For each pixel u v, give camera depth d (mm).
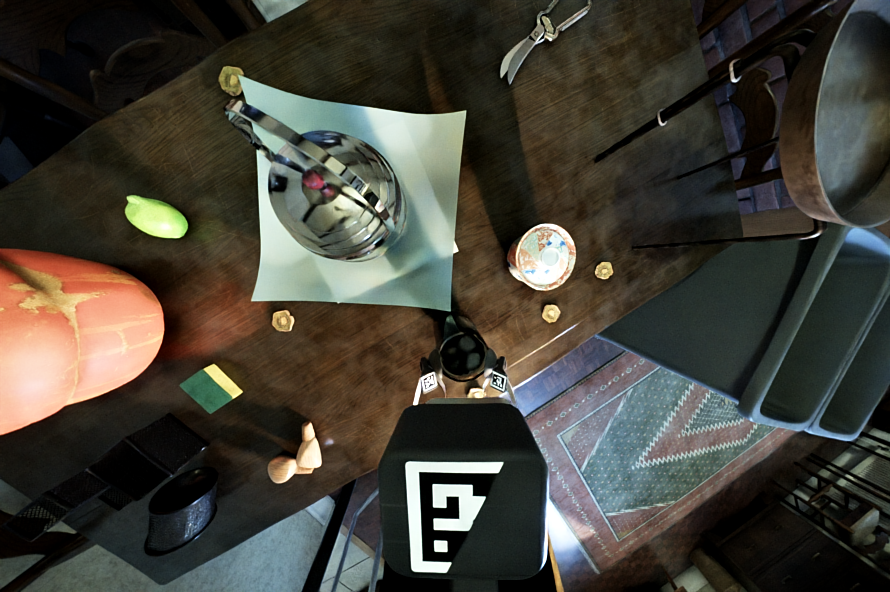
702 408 1595
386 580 60
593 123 357
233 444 374
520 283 391
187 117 280
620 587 1929
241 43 273
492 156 345
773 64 580
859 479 1718
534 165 357
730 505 1937
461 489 52
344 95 302
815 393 425
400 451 53
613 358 1376
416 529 53
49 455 333
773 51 160
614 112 358
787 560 1608
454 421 64
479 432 59
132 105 268
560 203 375
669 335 580
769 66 588
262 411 370
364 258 256
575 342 430
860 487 1704
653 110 366
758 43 407
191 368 341
